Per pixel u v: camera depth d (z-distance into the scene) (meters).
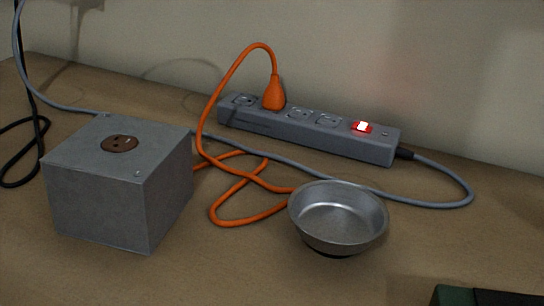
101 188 0.432
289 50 0.683
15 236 0.475
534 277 0.456
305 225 0.485
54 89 0.765
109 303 0.411
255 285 0.434
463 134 0.634
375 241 0.491
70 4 0.816
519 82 0.575
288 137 0.647
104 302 0.411
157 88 0.786
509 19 0.548
